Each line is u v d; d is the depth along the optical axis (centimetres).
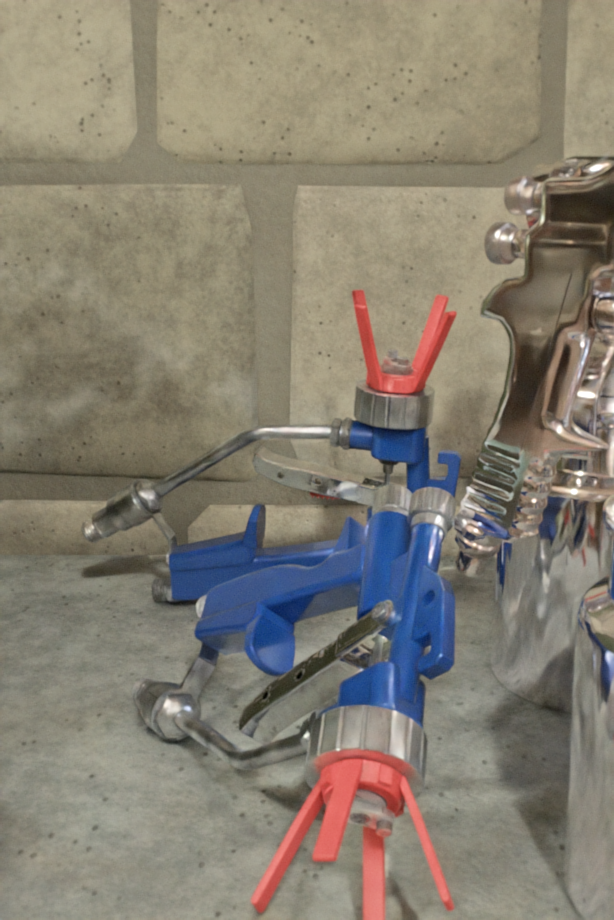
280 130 79.8
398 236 81.2
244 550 75.0
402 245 81.3
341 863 51.8
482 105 79.1
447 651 47.4
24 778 58.3
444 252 81.4
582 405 60.4
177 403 84.1
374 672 48.1
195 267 81.9
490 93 78.9
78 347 83.3
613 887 46.1
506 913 48.6
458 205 80.7
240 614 58.8
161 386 83.8
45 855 52.5
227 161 80.5
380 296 82.1
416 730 47.1
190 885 50.4
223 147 80.2
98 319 82.8
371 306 82.3
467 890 50.0
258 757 52.9
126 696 66.1
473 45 78.2
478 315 82.3
